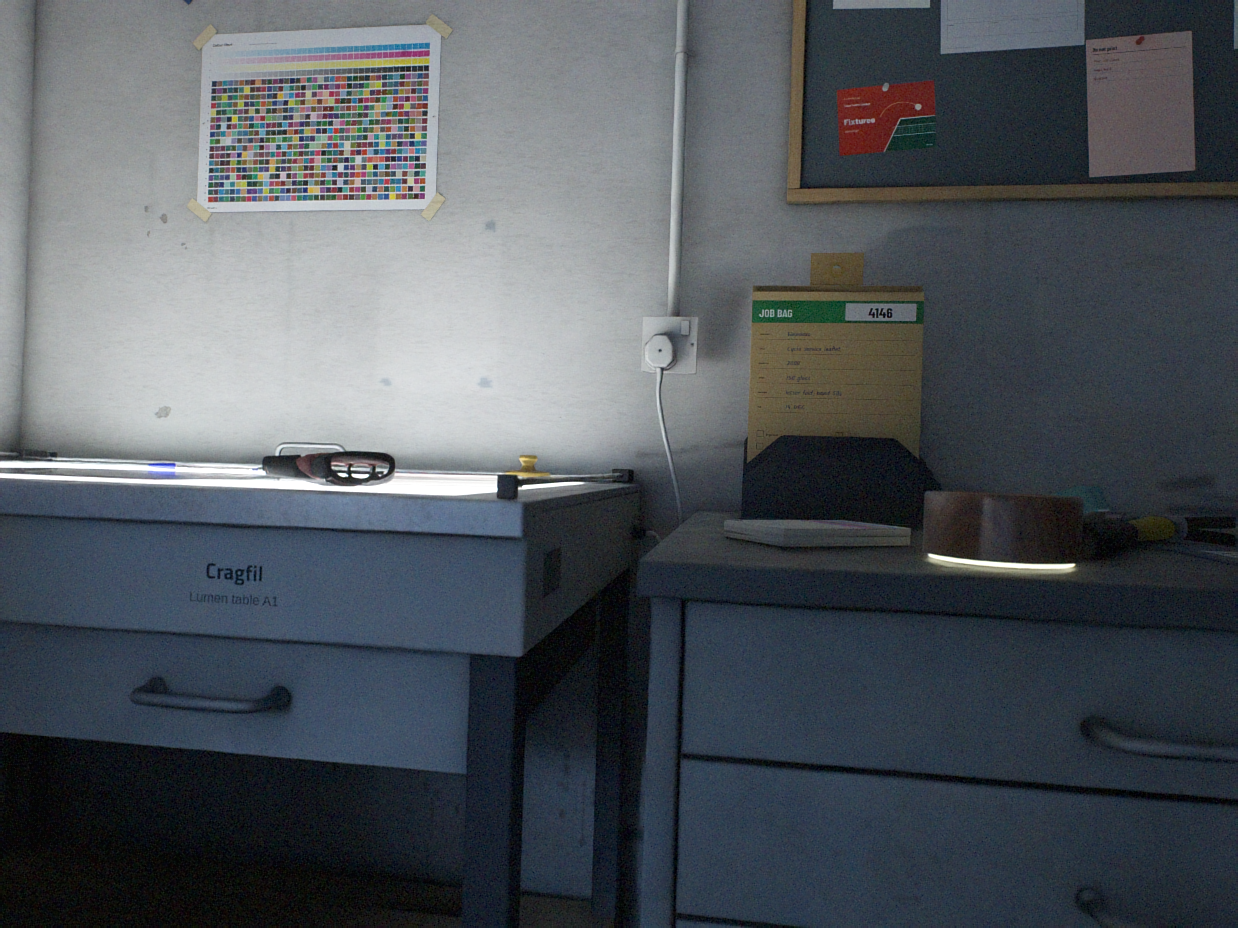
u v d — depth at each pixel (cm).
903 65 131.3
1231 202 125.2
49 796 153.9
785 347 116.2
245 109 148.9
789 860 62.1
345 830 145.3
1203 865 57.9
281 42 148.1
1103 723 58.3
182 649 75.0
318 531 68.6
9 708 77.5
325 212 146.7
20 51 152.7
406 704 71.8
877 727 61.2
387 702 72.1
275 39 148.2
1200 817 58.0
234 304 149.2
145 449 151.5
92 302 153.4
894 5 131.5
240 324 149.0
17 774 145.8
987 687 60.1
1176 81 125.3
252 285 148.7
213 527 70.0
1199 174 124.8
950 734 60.4
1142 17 126.2
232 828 148.4
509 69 142.0
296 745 73.3
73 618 71.9
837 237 133.7
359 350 145.6
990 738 60.0
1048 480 128.7
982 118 129.5
